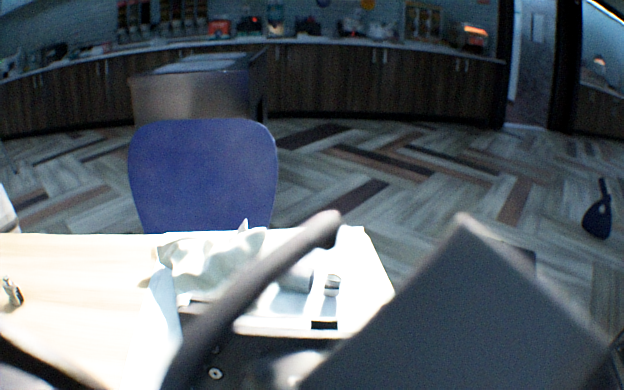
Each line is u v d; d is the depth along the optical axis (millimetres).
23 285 411
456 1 4031
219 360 156
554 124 4285
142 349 354
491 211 2203
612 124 4278
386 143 3300
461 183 2578
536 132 4142
